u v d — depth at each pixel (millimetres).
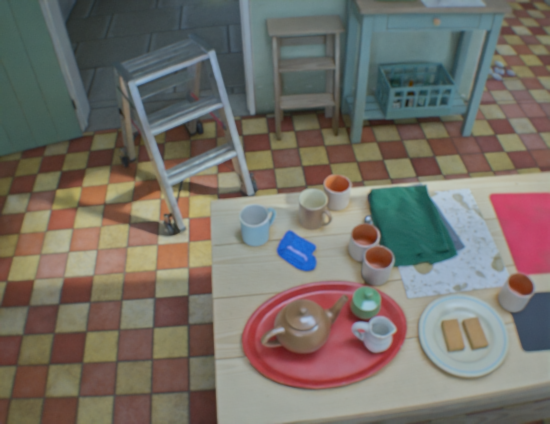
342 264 1408
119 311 2237
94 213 2641
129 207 2659
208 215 2600
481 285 1335
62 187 2786
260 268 1411
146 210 2640
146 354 2091
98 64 3659
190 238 2504
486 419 1667
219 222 1528
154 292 2302
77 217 2627
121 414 1913
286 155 2878
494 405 1699
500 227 1470
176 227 2487
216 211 1557
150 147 2238
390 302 1299
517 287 1303
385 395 1149
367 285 1334
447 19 2358
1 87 2658
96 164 2899
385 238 1435
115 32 3989
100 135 3079
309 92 3046
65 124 2963
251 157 2877
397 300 1322
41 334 2164
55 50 2658
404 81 3030
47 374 2033
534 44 3700
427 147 2889
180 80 2489
